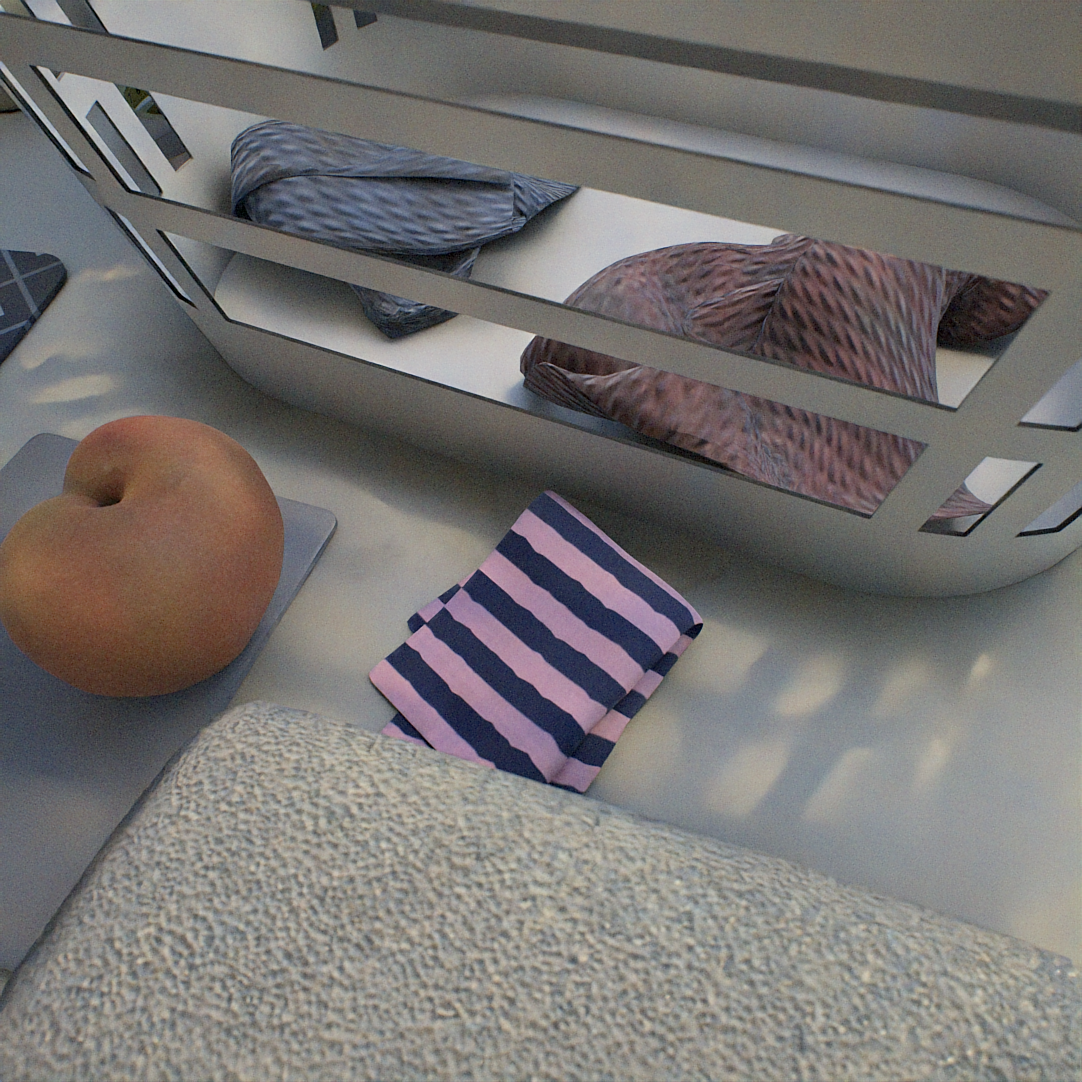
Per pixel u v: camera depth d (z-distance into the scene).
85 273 0.462
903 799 0.279
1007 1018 0.179
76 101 0.363
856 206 0.187
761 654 0.311
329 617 0.330
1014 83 0.134
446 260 0.416
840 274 0.351
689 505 0.322
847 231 0.193
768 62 0.169
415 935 0.189
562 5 0.155
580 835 0.201
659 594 0.306
